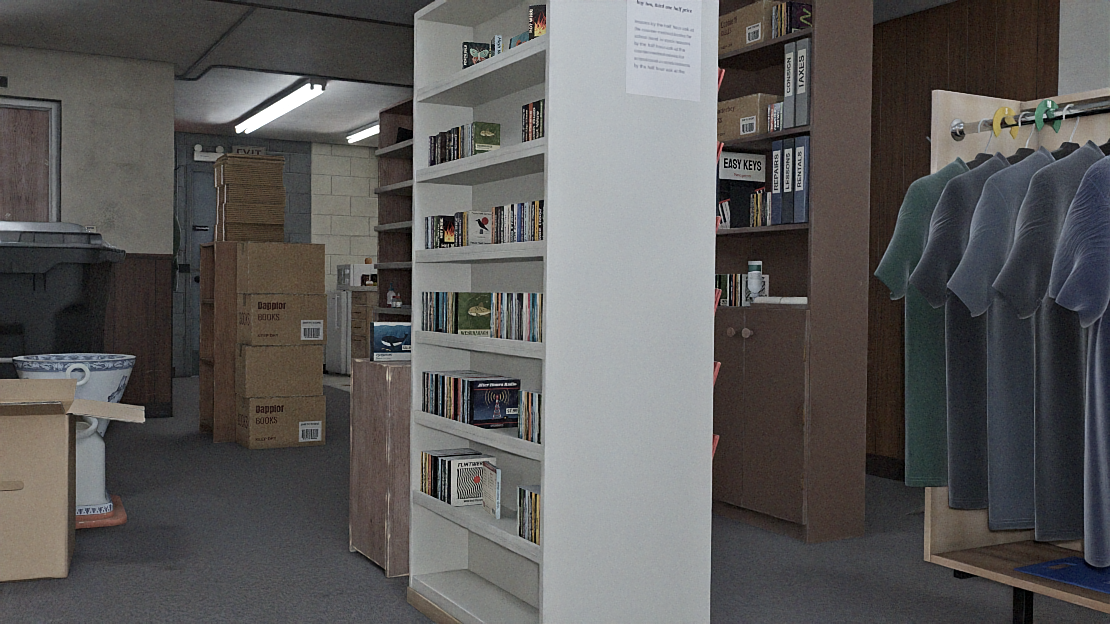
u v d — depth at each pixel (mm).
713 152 2488
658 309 2424
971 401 2167
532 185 2719
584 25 2318
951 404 2174
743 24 4105
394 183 6976
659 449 2433
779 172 3868
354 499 3541
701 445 2489
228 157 6138
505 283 2855
